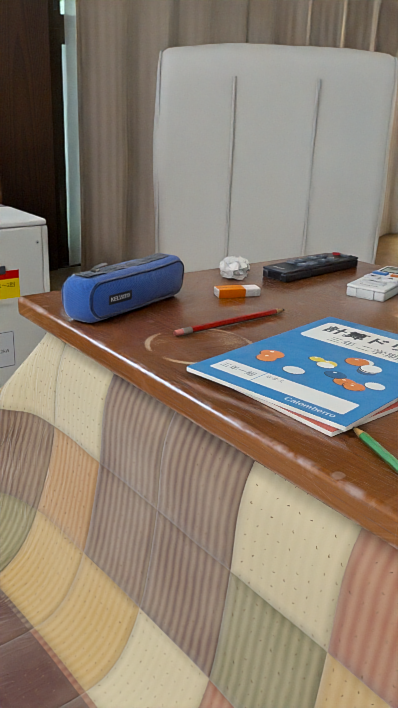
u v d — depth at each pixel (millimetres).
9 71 2340
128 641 775
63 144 2606
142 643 759
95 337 770
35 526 940
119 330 795
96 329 796
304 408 584
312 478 514
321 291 991
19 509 959
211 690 677
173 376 668
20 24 2315
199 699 687
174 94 1745
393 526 458
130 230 2692
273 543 595
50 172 2535
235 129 1754
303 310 896
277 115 1733
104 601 818
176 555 719
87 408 845
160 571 744
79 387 859
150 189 2662
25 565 927
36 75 2398
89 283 793
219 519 653
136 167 2627
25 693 756
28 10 2317
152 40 2481
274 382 636
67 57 2384
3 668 788
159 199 1849
